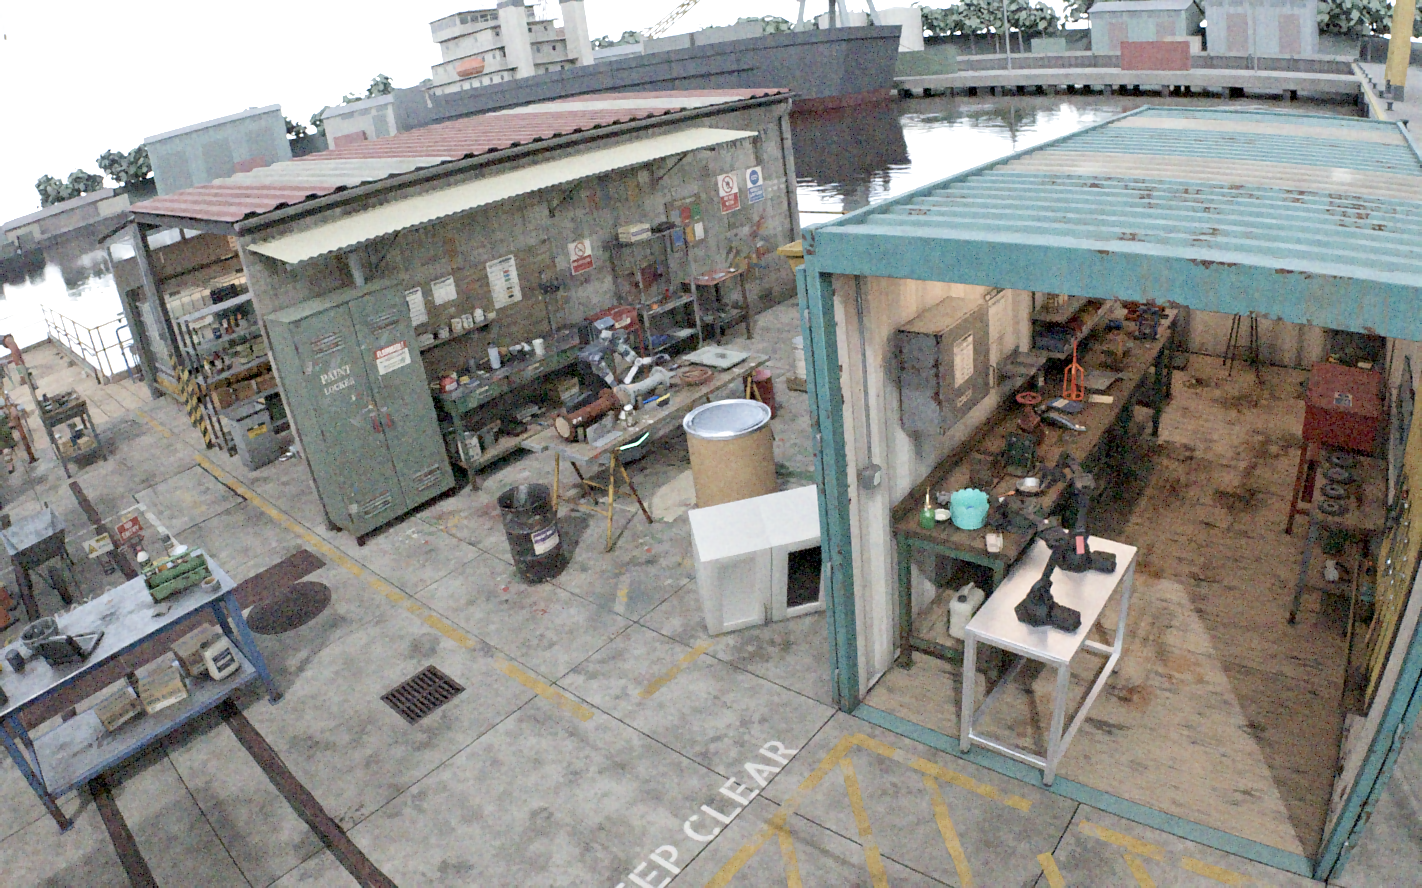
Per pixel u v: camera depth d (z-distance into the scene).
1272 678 3.739
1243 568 4.605
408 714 4.558
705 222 9.664
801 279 3.317
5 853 3.480
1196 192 3.381
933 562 4.610
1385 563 3.035
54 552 6.083
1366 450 4.274
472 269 7.366
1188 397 6.864
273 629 5.463
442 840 3.654
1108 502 5.563
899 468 4.116
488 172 7.345
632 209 8.769
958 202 3.572
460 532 6.474
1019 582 3.684
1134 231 2.762
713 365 6.820
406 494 6.669
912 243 2.925
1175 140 5.061
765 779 3.824
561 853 3.538
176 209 6.813
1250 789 3.165
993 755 3.720
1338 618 3.999
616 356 8.437
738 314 9.631
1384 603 2.926
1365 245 2.352
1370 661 2.905
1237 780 3.232
